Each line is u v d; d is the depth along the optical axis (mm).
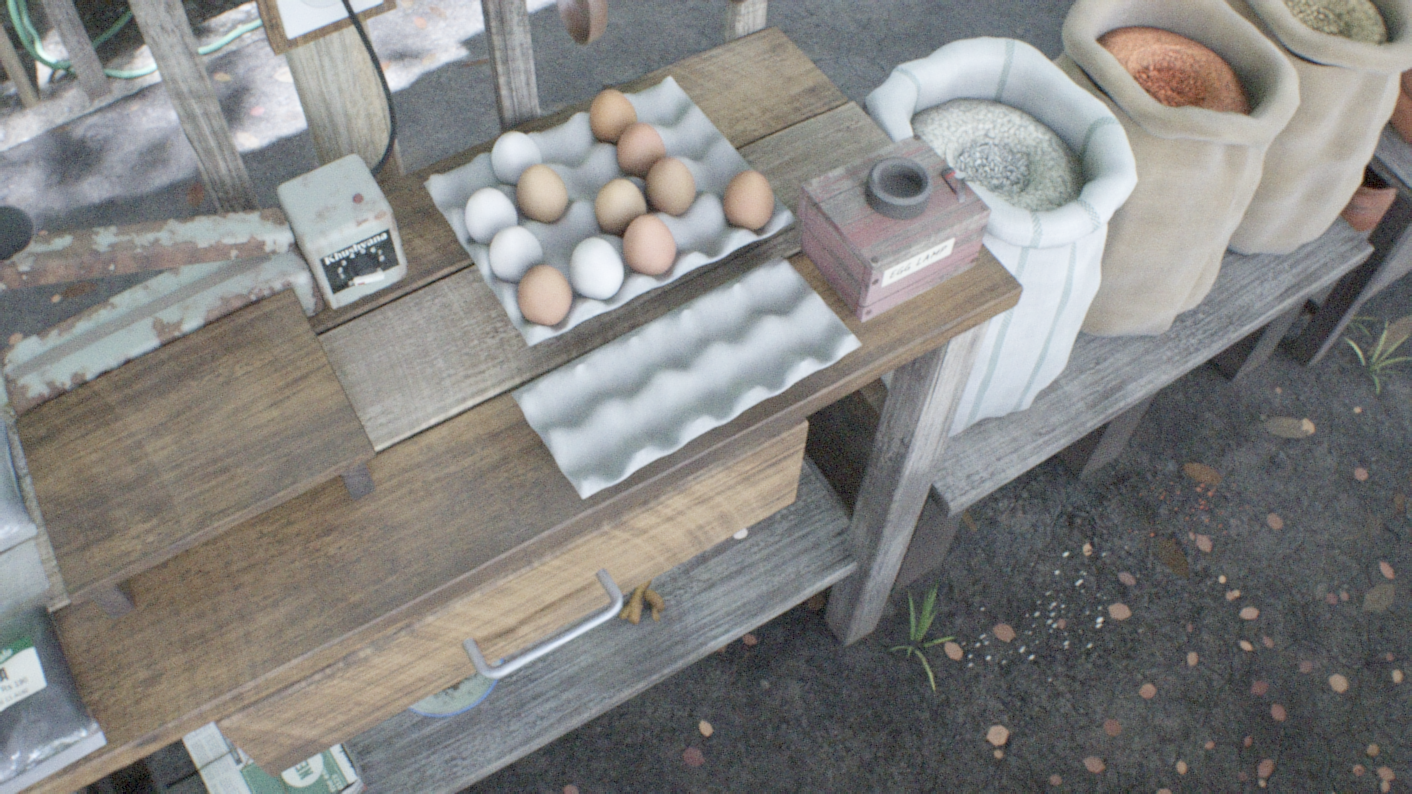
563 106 2216
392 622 838
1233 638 1661
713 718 1603
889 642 1663
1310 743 1573
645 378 911
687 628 1418
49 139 2190
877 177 926
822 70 2281
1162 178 1279
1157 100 1317
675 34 2333
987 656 1651
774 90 1108
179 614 823
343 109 1030
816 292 981
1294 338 1953
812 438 1712
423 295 977
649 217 943
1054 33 2358
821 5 2387
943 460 1428
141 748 781
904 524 1366
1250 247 1568
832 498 1541
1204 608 1687
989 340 1255
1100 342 1523
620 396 914
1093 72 1254
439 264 994
